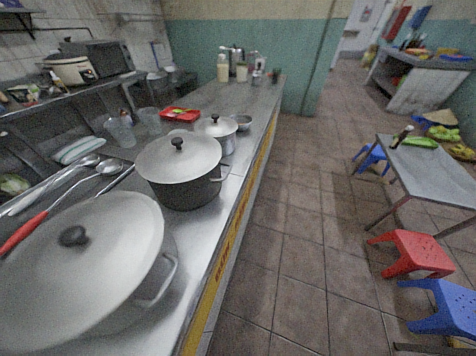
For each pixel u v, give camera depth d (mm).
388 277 1023
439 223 1324
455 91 2462
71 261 210
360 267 1089
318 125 2569
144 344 250
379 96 3552
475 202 876
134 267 214
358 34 6521
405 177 1017
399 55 2866
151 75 2438
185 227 392
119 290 197
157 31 2503
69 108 1717
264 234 1258
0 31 1226
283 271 1072
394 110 2872
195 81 2954
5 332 171
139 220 261
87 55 1485
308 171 1784
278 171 1785
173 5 2402
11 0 1171
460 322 709
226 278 826
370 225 1224
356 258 1130
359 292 988
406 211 1408
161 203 443
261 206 1448
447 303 756
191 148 397
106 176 518
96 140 1682
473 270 1075
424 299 963
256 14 2173
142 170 355
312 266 1093
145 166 363
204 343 642
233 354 805
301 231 1276
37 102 1144
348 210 1416
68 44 1472
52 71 1300
